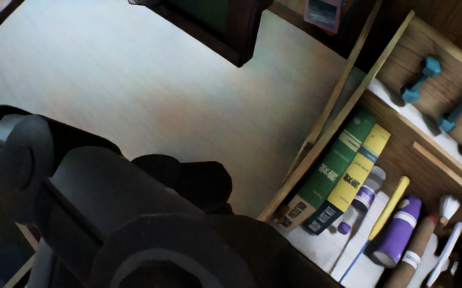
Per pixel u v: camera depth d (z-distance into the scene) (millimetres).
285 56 1186
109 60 1094
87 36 1144
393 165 825
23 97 982
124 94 1029
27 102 974
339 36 1257
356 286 787
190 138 977
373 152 728
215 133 995
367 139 746
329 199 661
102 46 1124
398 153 784
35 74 1034
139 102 1020
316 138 664
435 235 877
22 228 767
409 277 742
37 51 1088
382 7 1030
